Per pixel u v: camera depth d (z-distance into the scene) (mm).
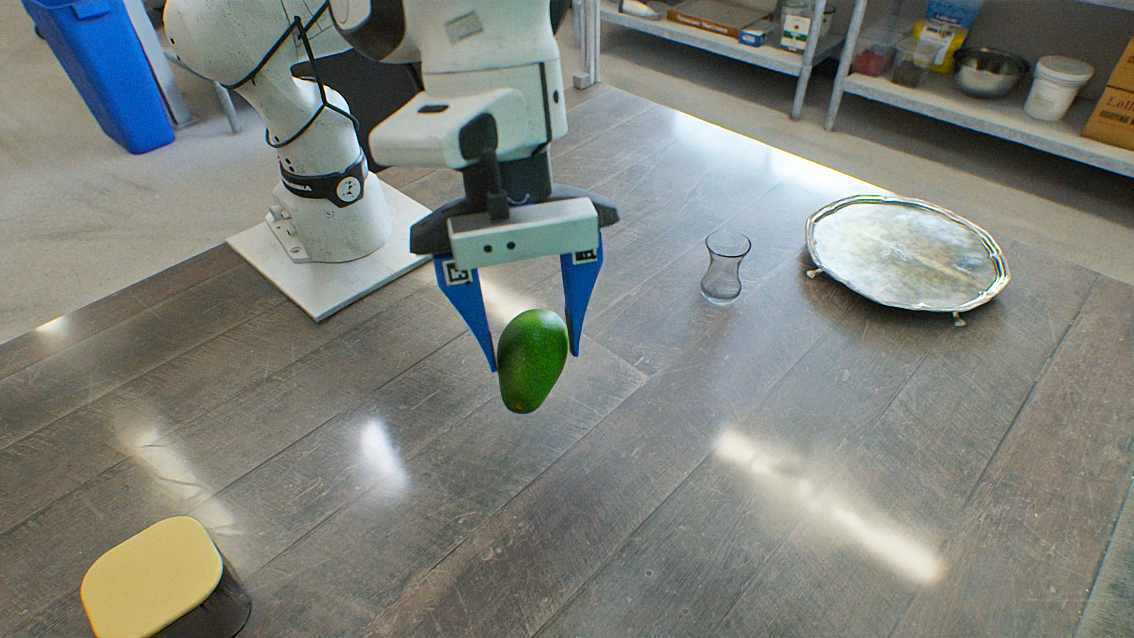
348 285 965
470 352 883
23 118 3123
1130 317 932
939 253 1007
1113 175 2731
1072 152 2405
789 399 823
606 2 3542
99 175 2735
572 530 693
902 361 870
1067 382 843
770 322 925
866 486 731
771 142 2928
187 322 926
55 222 2486
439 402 820
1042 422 796
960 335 906
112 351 884
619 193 1167
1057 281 991
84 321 928
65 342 897
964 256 1002
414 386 839
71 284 2218
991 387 837
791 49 3018
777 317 932
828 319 929
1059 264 1021
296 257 998
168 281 992
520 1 374
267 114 853
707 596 641
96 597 554
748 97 3263
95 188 2661
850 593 643
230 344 894
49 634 613
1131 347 888
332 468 749
